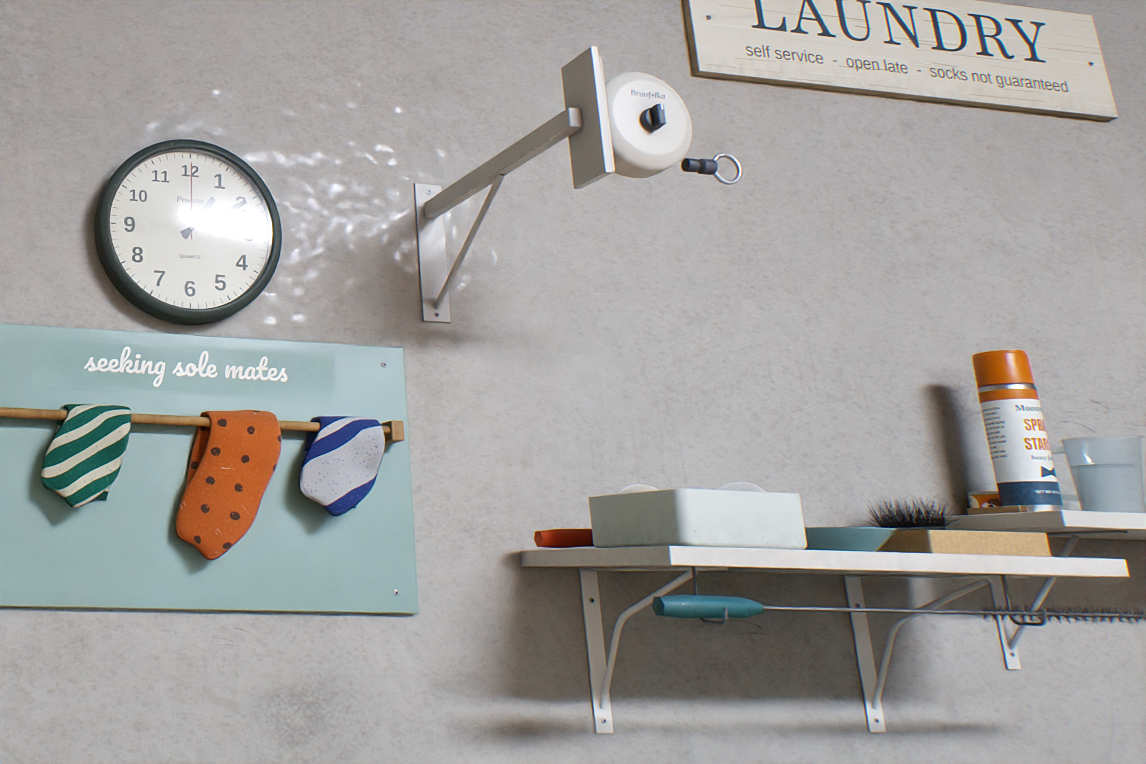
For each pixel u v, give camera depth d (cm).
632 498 133.2
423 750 141.4
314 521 146.0
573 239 166.5
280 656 141.4
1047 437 157.2
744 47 180.6
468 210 164.5
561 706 146.3
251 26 166.4
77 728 134.5
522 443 155.7
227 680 139.4
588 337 162.3
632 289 165.9
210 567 141.8
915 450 167.2
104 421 139.1
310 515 146.1
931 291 175.9
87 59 159.8
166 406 146.6
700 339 165.7
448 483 152.0
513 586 149.7
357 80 167.2
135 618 139.4
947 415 170.0
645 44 179.1
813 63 182.3
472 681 145.0
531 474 154.7
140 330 150.0
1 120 154.7
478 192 165.7
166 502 143.1
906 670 156.9
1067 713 159.7
